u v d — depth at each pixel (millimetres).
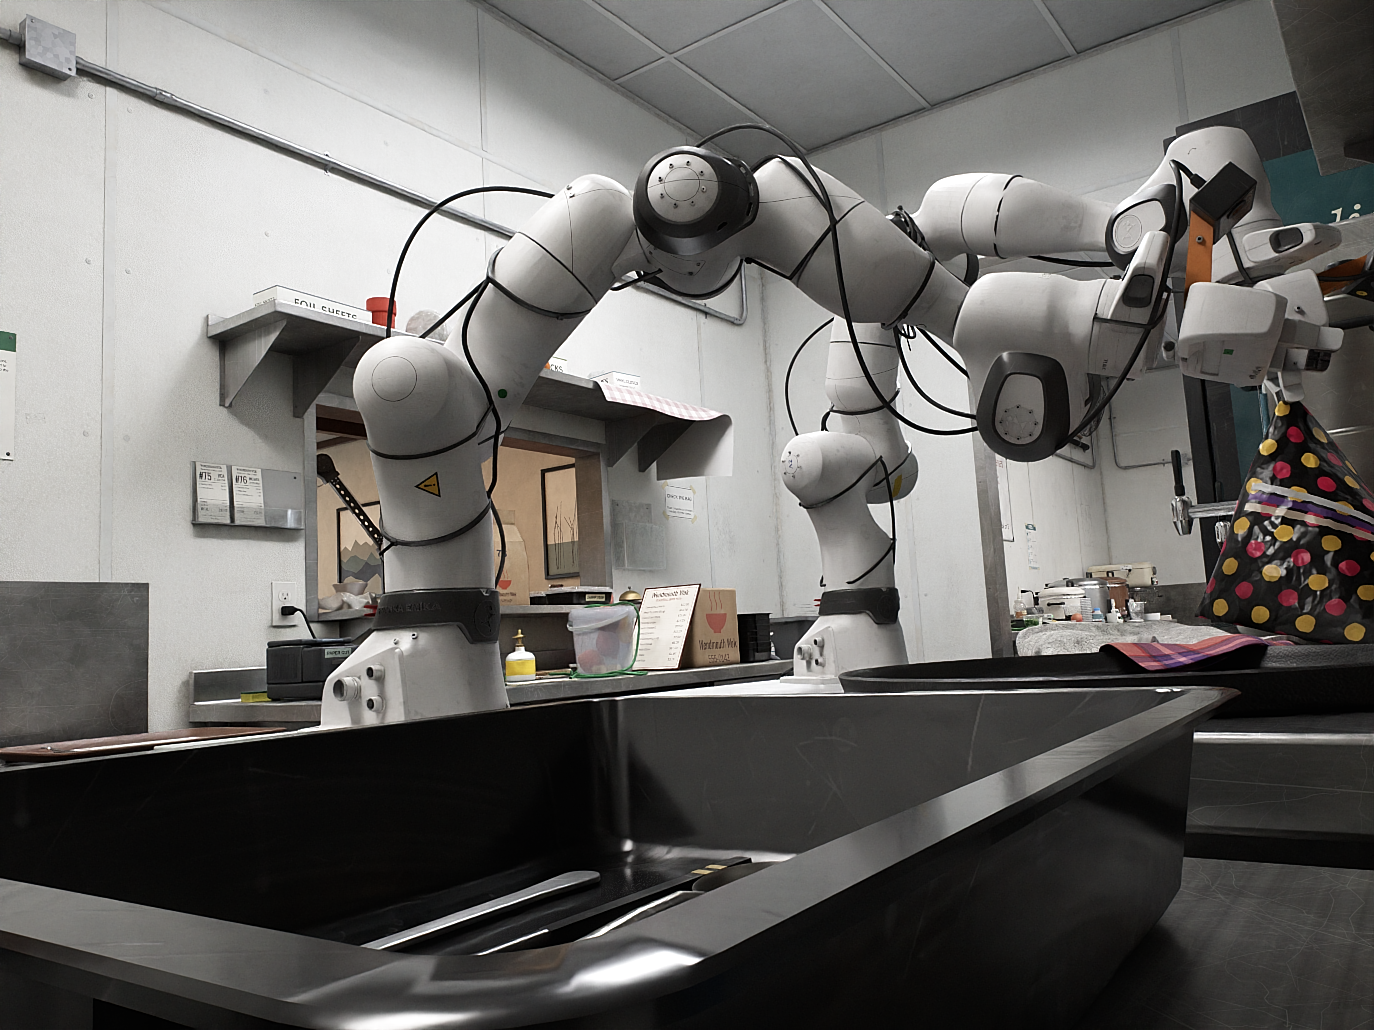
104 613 2341
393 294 1069
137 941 91
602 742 444
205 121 2687
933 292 1084
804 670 1655
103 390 2396
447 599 1009
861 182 4659
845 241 1018
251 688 2573
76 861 271
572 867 404
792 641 4027
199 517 2528
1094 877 215
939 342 4391
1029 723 348
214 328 2599
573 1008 70
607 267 1070
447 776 376
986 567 4205
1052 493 8381
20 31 2332
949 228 1438
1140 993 245
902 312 1063
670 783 425
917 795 365
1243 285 1157
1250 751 407
